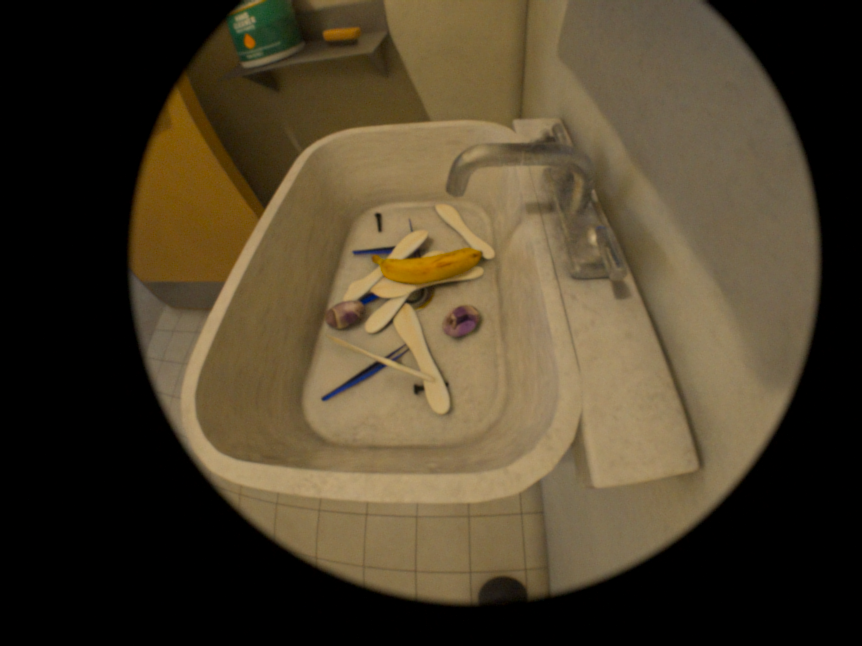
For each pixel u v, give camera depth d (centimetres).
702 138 18.7
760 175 14.3
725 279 17.6
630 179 29.2
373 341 40.4
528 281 32.3
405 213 56.4
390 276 42.0
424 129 49.5
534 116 72.1
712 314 18.8
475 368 37.6
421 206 57.5
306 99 84.8
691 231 20.7
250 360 29.7
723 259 17.7
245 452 21.9
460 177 27.9
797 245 12.2
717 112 16.9
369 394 35.9
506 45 76.4
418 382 36.7
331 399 35.5
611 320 26.1
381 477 19.2
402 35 73.5
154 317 123.0
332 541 73.8
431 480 19.0
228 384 26.4
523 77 82.6
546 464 19.4
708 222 18.9
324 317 42.5
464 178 28.1
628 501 29.7
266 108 85.6
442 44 75.8
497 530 76.4
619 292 27.8
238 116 86.4
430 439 32.5
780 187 13.0
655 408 21.2
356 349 36.8
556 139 36.1
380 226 53.8
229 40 68.1
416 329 40.4
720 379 17.8
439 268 41.3
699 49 17.4
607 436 20.3
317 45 68.3
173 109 53.3
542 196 36.9
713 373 18.5
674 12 18.9
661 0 20.0
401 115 90.9
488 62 79.8
